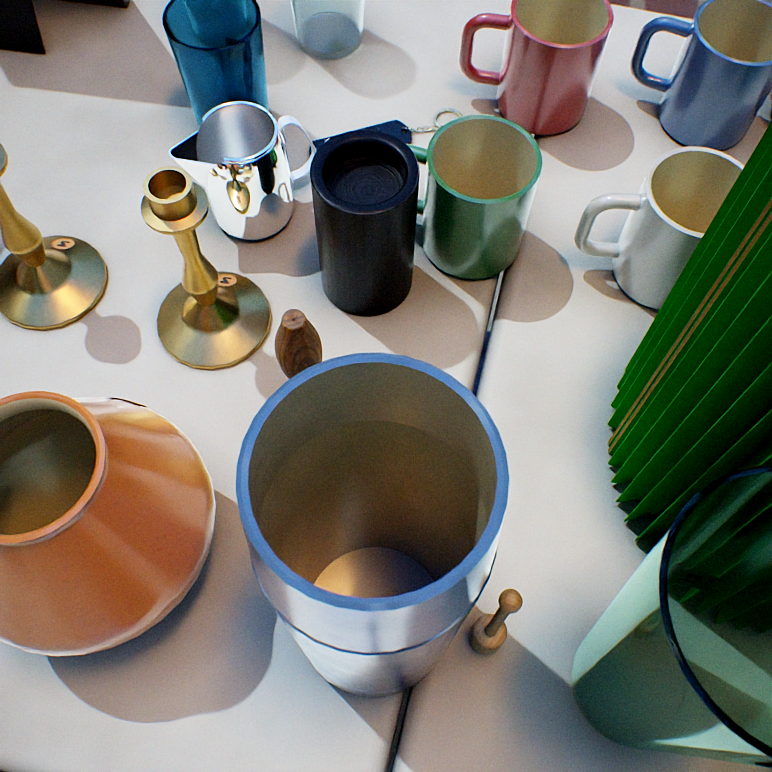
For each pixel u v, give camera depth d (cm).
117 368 57.5
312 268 61.8
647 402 48.1
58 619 39.8
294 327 40.9
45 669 48.3
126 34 72.7
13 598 38.9
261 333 58.5
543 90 63.9
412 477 39.4
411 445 36.1
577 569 51.9
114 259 61.7
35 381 56.8
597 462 55.3
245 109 58.1
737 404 37.0
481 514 33.9
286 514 37.5
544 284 61.7
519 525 53.1
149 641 49.2
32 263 56.9
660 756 47.1
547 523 53.2
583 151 67.9
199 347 57.3
